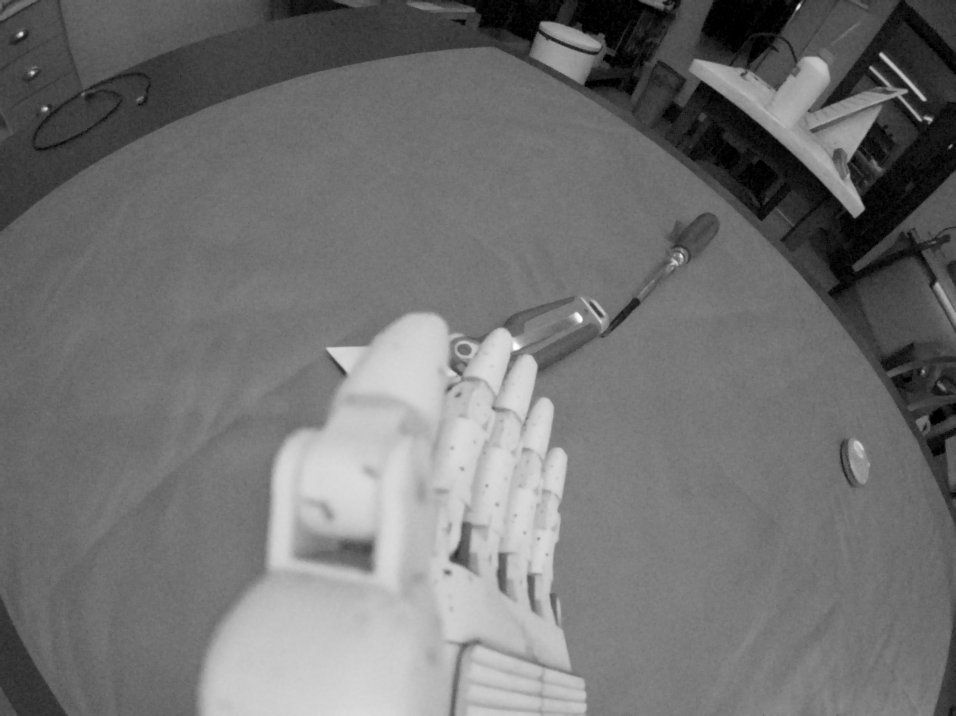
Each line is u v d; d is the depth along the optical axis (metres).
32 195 0.177
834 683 0.153
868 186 2.761
